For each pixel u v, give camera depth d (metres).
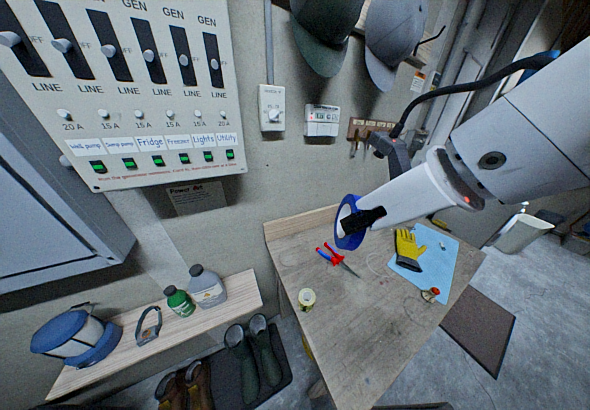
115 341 0.405
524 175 0.077
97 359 0.366
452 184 0.116
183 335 0.451
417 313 0.401
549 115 0.065
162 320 0.481
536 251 1.785
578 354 0.880
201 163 0.303
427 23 0.493
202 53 0.223
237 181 0.467
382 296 0.445
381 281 0.490
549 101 0.064
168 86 0.223
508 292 1.294
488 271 1.507
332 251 0.588
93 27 0.161
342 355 0.321
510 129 0.077
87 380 0.341
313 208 0.696
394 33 0.331
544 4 0.785
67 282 0.362
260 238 0.633
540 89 0.068
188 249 0.497
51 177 0.220
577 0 1.058
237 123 0.299
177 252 0.482
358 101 0.526
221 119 0.282
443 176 0.116
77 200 0.256
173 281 0.529
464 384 0.789
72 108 0.185
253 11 0.291
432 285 0.474
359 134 0.587
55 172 0.227
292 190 0.588
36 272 0.256
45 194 0.217
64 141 0.195
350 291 0.458
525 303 1.200
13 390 0.423
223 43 0.228
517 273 1.483
